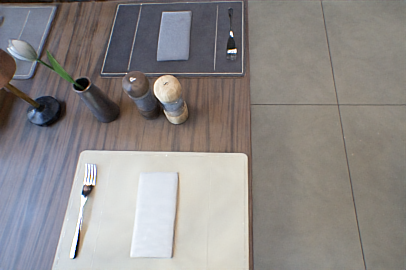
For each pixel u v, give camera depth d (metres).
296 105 1.431
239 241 0.497
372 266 1.117
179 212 0.527
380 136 1.328
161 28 0.708
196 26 0.709
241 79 0.639
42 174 0.587
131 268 0.494
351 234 1.169
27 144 0.619
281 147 1.348
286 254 1.160
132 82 0.502
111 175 0.568
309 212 1.218
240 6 0.724
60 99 0.660
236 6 0.725
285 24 1.652
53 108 0.629
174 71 0.658
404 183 1.234
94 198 0.551
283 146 1.349
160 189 0.540
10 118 0.651
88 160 0.585
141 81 0.504
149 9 0.748
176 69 0.660
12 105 0.665
